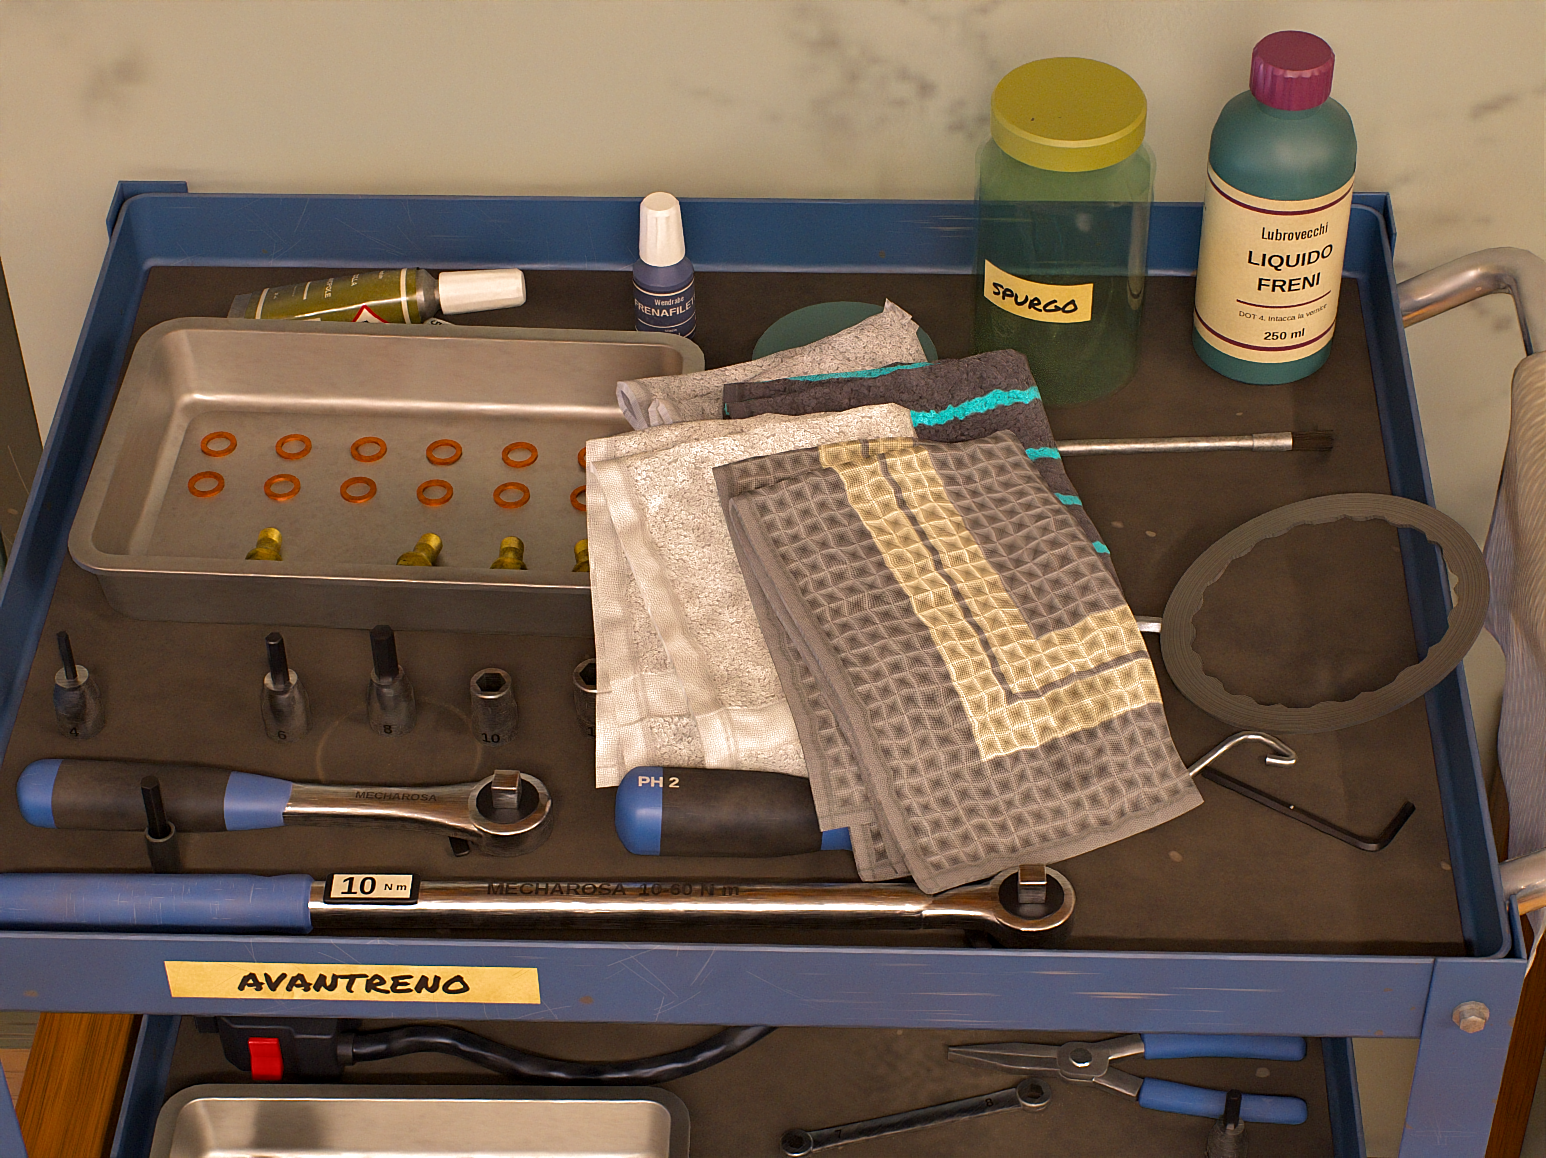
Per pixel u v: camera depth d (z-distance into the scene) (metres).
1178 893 1.155
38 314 1.508
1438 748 1.210
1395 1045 1.834
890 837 1.147
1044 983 1.099
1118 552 1.291
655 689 1.173
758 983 1.104
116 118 1.431
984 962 1.092
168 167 1.448
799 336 1.333
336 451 1.339
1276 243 1.312
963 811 1.153
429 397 1.356
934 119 1.415
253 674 1.246
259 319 1.348
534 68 1.404
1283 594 1.271
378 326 1.343
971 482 1.232
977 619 1.186
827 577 1.191
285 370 1.353
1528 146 1.413
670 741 1.171
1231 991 1.098
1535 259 1.343
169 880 1.138
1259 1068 1.494
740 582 1.203
